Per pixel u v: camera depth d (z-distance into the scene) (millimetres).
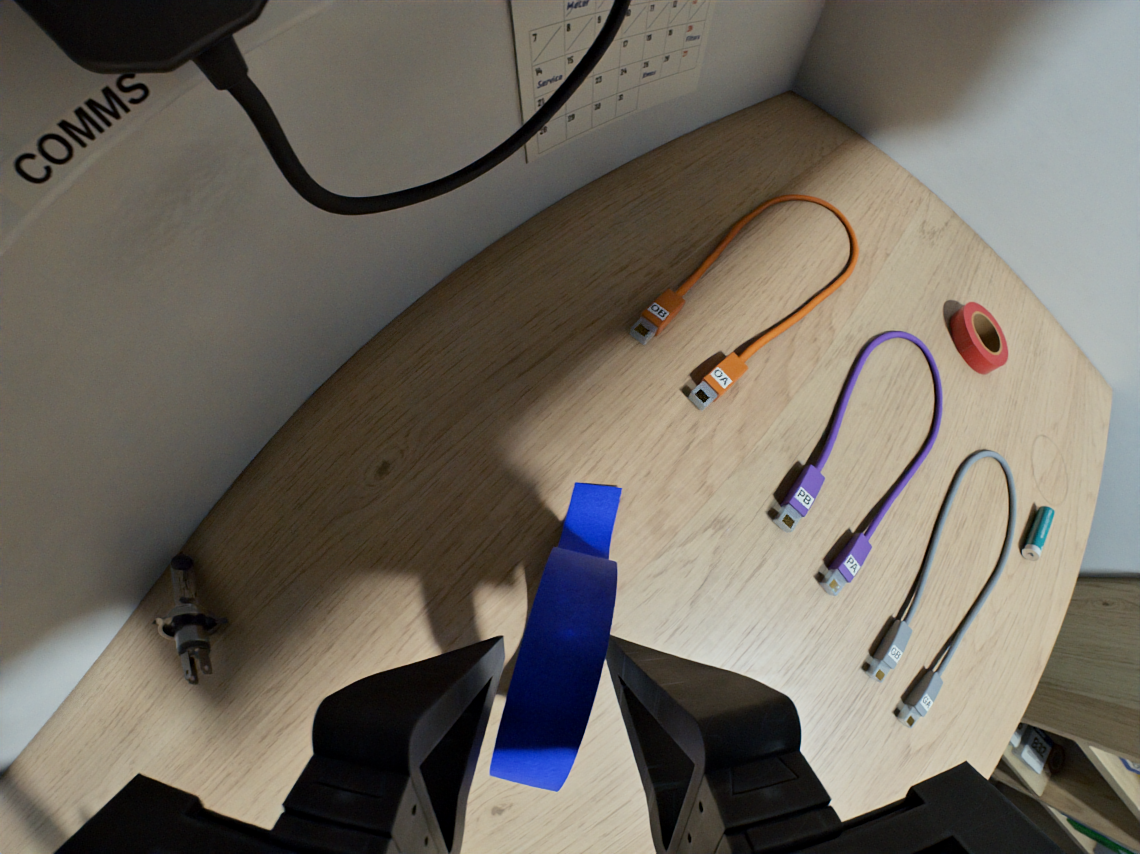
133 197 78
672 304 233
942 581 192
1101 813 267
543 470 218
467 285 252
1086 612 315
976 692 166
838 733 169
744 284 251
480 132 178
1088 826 273
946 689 170
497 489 216
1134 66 107
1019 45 151
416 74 125
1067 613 342
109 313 94
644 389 230
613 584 131
